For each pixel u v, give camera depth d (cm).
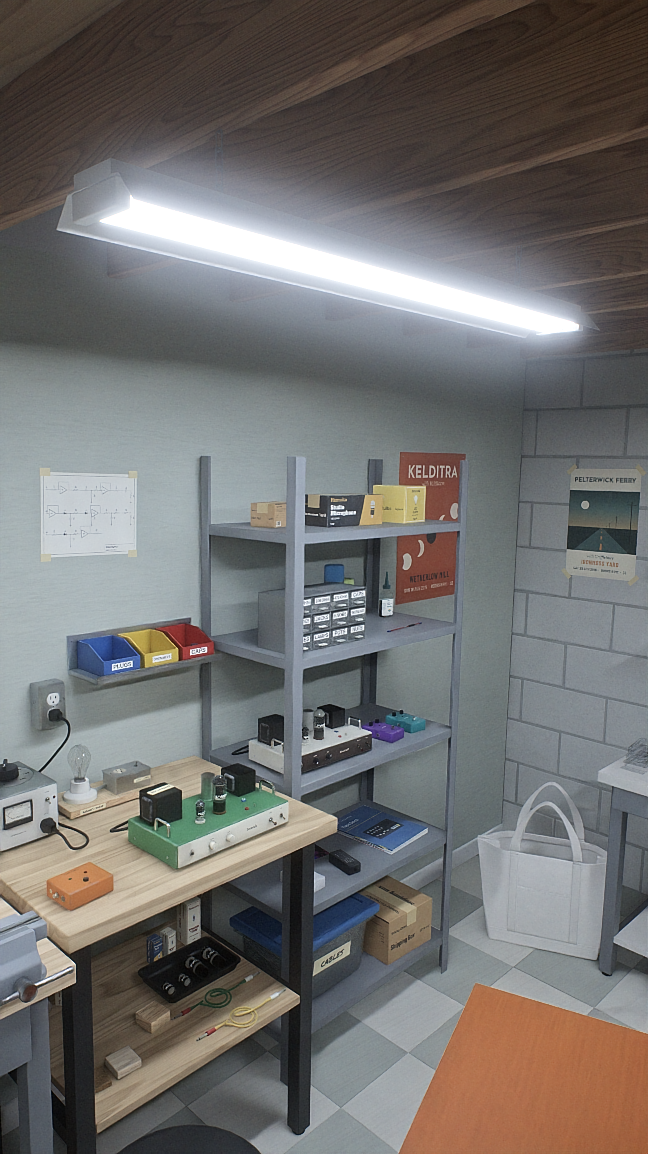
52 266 196.7
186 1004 203.7
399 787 323.8
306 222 121.7
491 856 305.1
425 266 139.7
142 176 101.3
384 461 294.0
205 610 238.4
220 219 105.2
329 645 231.4
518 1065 121.7
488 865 306.5
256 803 194.8
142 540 224.1
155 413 222.4
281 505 229.3
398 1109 224.5
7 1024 135.3
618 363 325.7
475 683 355.3
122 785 209.0
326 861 257.6
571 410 341.7
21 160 150.4
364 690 298.1
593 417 335.2
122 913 158.7
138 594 225.2
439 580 326.7
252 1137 214.5
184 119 115.8
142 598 226.3
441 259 183.8
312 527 231.5
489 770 372.5
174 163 183.5
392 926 265.1
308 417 264.1
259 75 104.4
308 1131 216.6
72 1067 161.3
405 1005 267.6
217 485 240.6
